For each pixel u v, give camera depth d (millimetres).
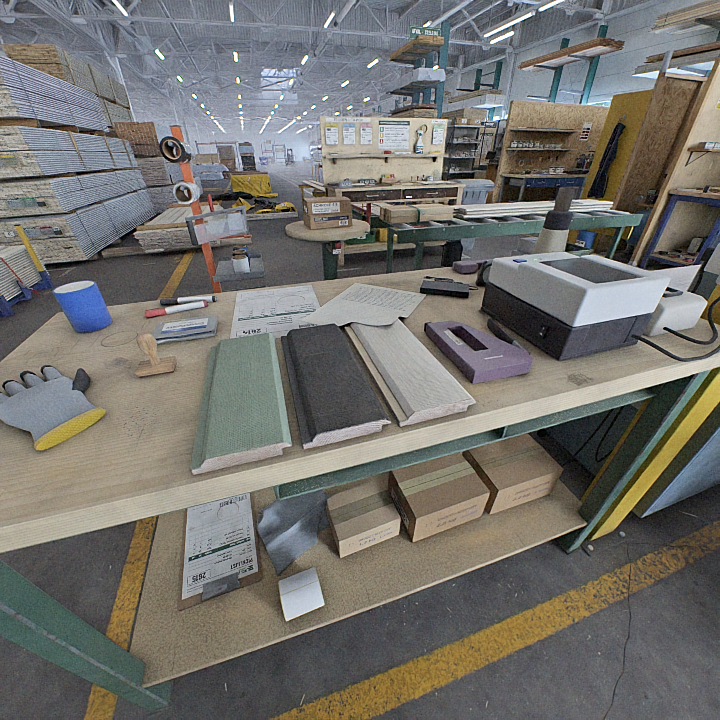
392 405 461
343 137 3805
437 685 842
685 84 3542
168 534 1006
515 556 1119
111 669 621
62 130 4606
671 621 942
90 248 4410
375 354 558
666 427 780
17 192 3713
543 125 5752
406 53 11235
